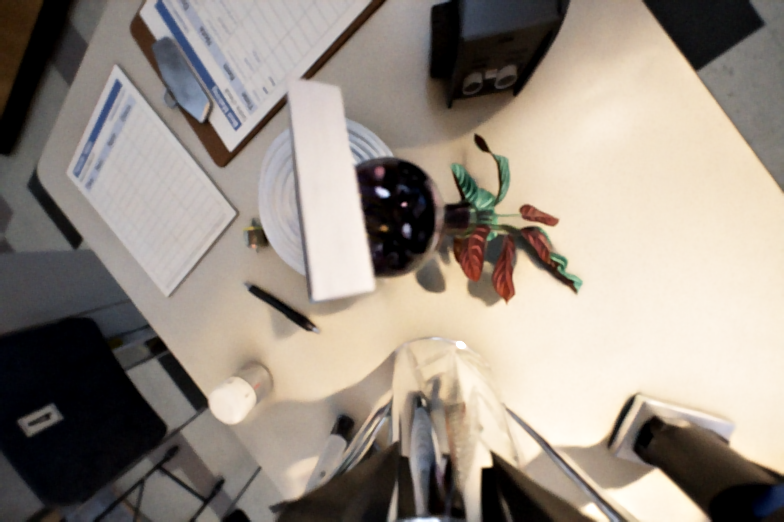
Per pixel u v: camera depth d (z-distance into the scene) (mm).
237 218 293
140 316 841
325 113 91
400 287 259
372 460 113
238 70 251
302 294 292
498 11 139
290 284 293
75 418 572
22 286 657
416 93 219
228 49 249
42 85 1296
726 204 182
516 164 211
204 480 1652
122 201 329
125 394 657
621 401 228
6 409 507
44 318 655
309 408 326
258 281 304
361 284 82
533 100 199
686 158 183
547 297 226
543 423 251
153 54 273
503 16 138
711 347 202
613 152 193
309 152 85
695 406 214
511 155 210
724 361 202
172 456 1607
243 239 297
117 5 276
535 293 228
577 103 192
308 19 224
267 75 245
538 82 195
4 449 485
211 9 245
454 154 221
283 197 215
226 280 317
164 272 336
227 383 285
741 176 177
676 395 216
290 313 292
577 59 187
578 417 241
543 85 195
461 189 188
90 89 309
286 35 232
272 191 213
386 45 217
